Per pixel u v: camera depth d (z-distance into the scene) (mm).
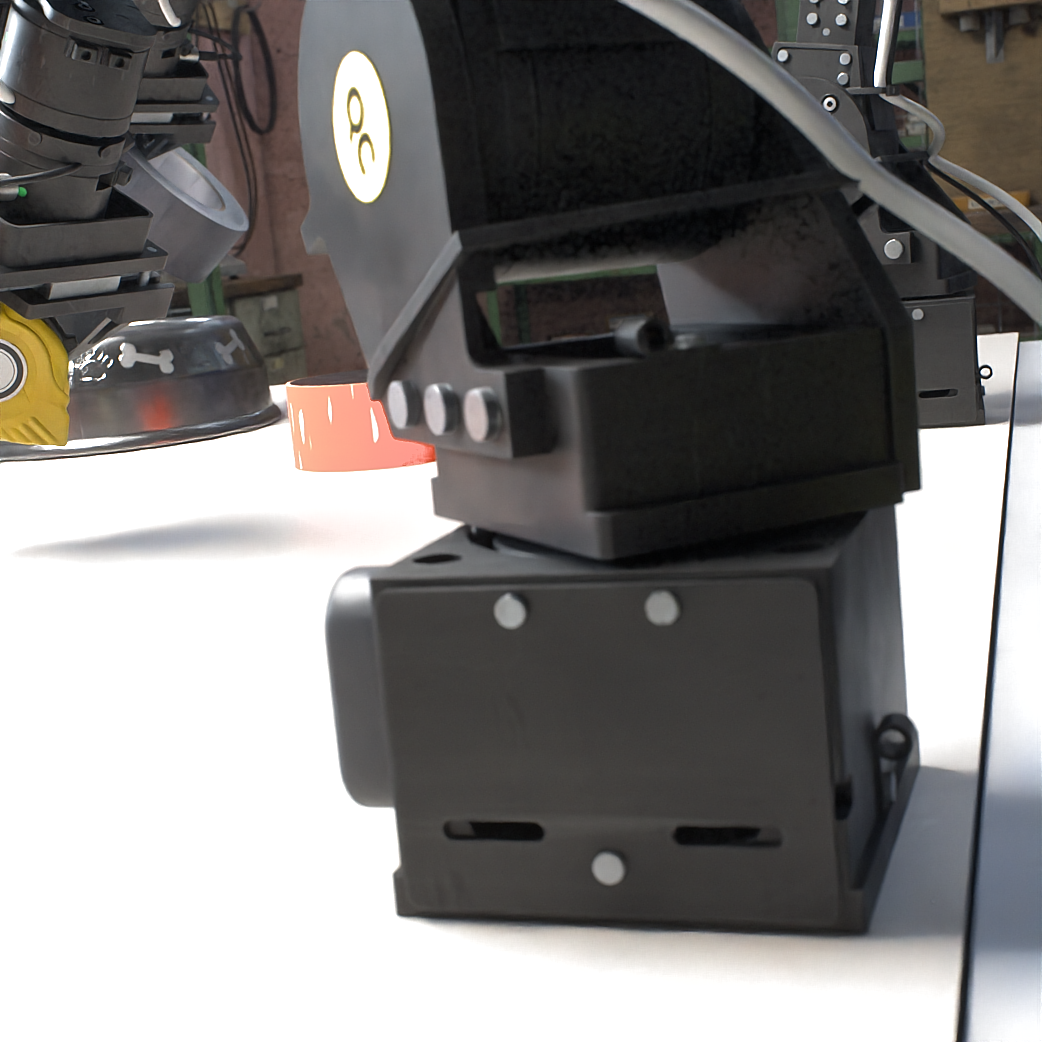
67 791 444
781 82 329
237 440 1197
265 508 881
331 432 985
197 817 414
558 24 343
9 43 725
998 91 2633
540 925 332
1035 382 1119
